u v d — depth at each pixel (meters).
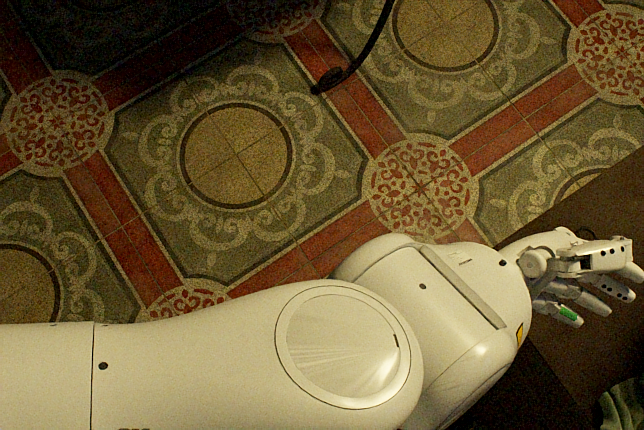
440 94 1.683
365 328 0.308
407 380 0.295
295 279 1.556
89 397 0.268
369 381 0.290
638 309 0.589
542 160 1.635
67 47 1.722
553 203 1.605
